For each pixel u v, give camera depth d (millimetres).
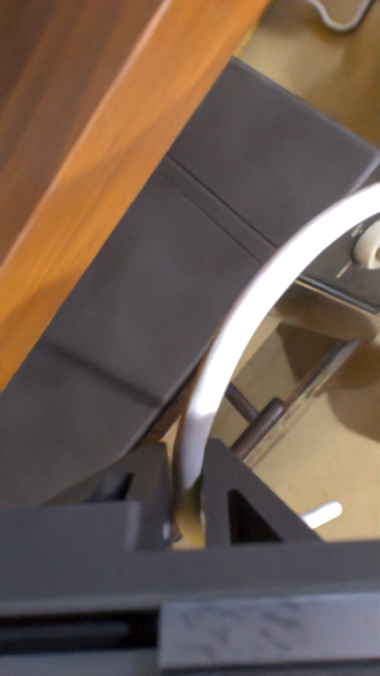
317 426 542
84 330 397
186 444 120
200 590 75
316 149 303
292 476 552
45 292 118
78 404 394
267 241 316
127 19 92
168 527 117
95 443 380
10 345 123
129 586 76
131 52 91
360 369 522
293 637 71
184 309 346
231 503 122
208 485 120
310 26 585
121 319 376
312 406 547
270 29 614
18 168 106
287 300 323
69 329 406
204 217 343
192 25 93
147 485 108
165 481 126
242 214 327
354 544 78
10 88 109
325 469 533
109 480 115
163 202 364
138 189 112
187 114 106
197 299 341
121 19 92
